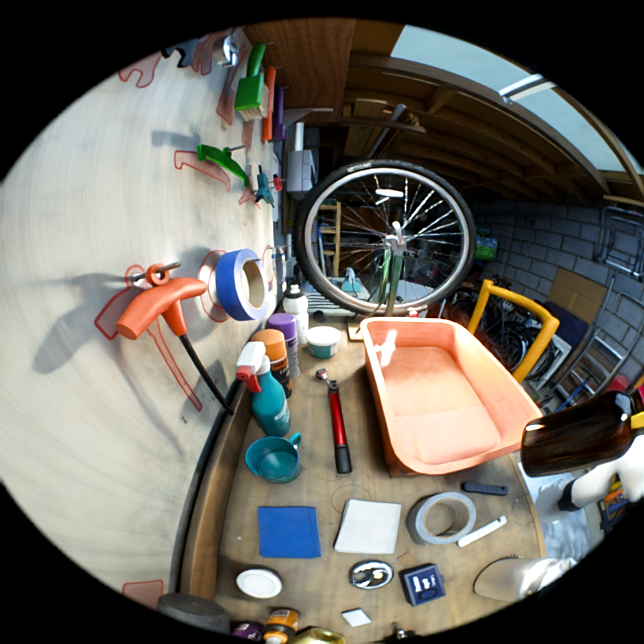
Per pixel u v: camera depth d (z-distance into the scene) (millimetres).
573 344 1033
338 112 320
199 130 96
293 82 146
